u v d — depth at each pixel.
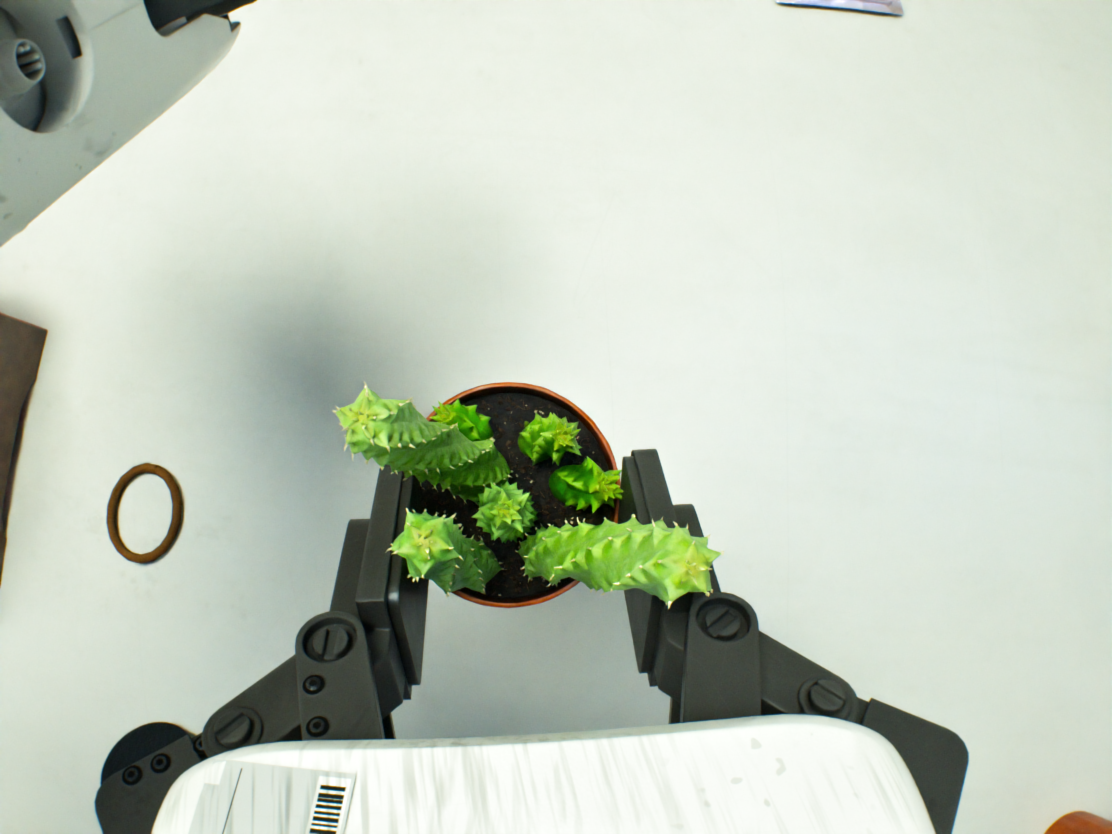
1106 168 0.294
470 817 0.073
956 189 0.294
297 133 0.309
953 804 0.091
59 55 0.083
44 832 0.270
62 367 0.299
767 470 0.281
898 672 0.268
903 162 0.297
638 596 0.135
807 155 0.299
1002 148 0.297
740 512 0.279
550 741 0.082
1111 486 0.273
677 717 0.122
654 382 0.288
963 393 0.282
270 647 0.279
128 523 0.288
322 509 0.286
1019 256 0.289
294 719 0.104
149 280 0.303
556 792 0.076
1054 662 0.264
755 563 0.277
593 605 0.277
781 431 0.283
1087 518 0.272
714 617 0.115
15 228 0.079
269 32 0.319
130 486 0.290
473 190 0.302
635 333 0.291
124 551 0.282
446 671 0.275
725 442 0.283
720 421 0.285
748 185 0.298
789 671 0.111
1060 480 0.275
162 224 0.306
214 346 0.297
